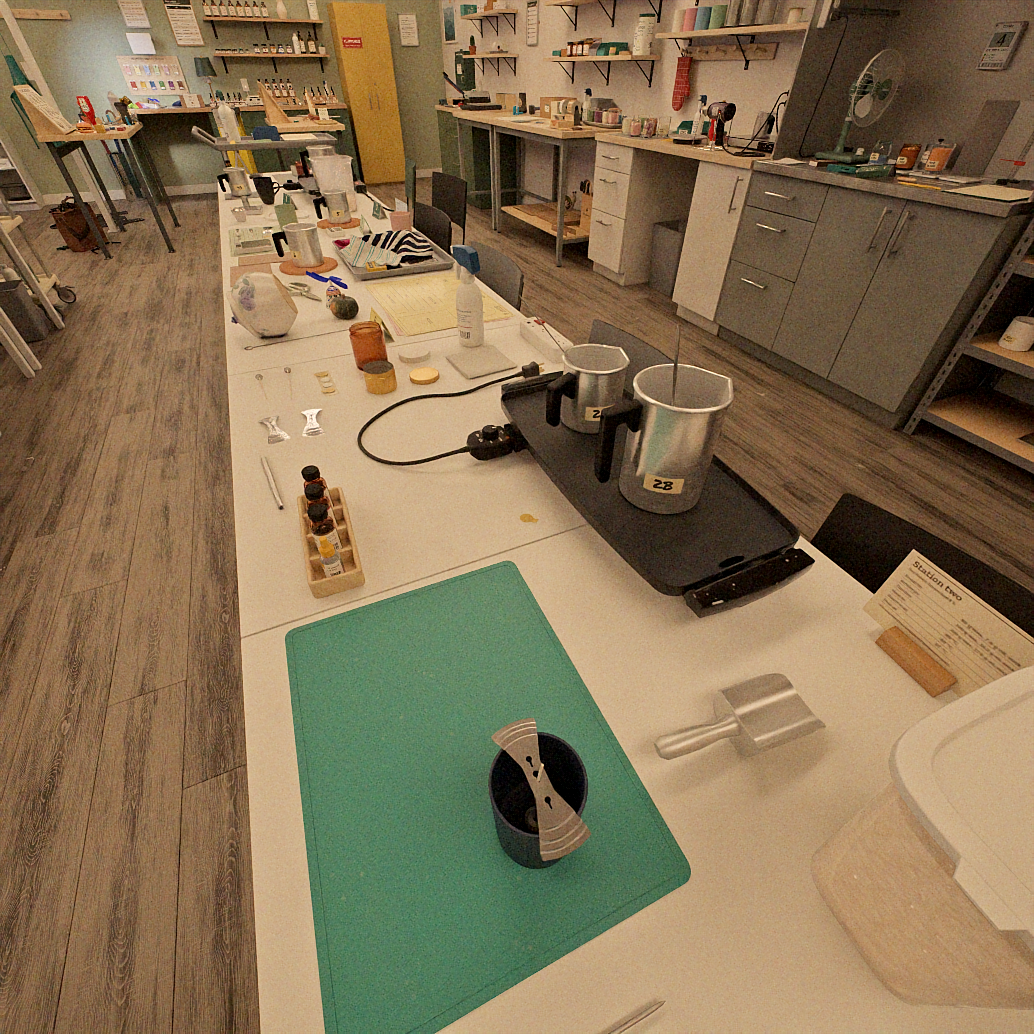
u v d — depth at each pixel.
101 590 1.593
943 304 1.922
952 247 1.846
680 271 3.122
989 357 1.912
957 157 2.210
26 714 1.288
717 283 2.885
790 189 2.338
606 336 1.157
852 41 2.262
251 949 0.944
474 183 5.634
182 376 2.695
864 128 2.503
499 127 4.376
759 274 2.617
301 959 0.377
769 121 2.704
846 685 0.544
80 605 1.549
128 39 5.470
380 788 0.465
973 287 1.853
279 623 0.605
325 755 0.488
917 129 2.311
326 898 0.404
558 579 0.656
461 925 0.391
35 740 1.238
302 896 0.406
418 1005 0.358
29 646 1.439
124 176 6.038
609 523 0.660
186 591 1.589
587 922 0.392
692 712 0.521
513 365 1.109
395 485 0.804
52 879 1.026
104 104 5.779
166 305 3.499
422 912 0.397
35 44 5.318
